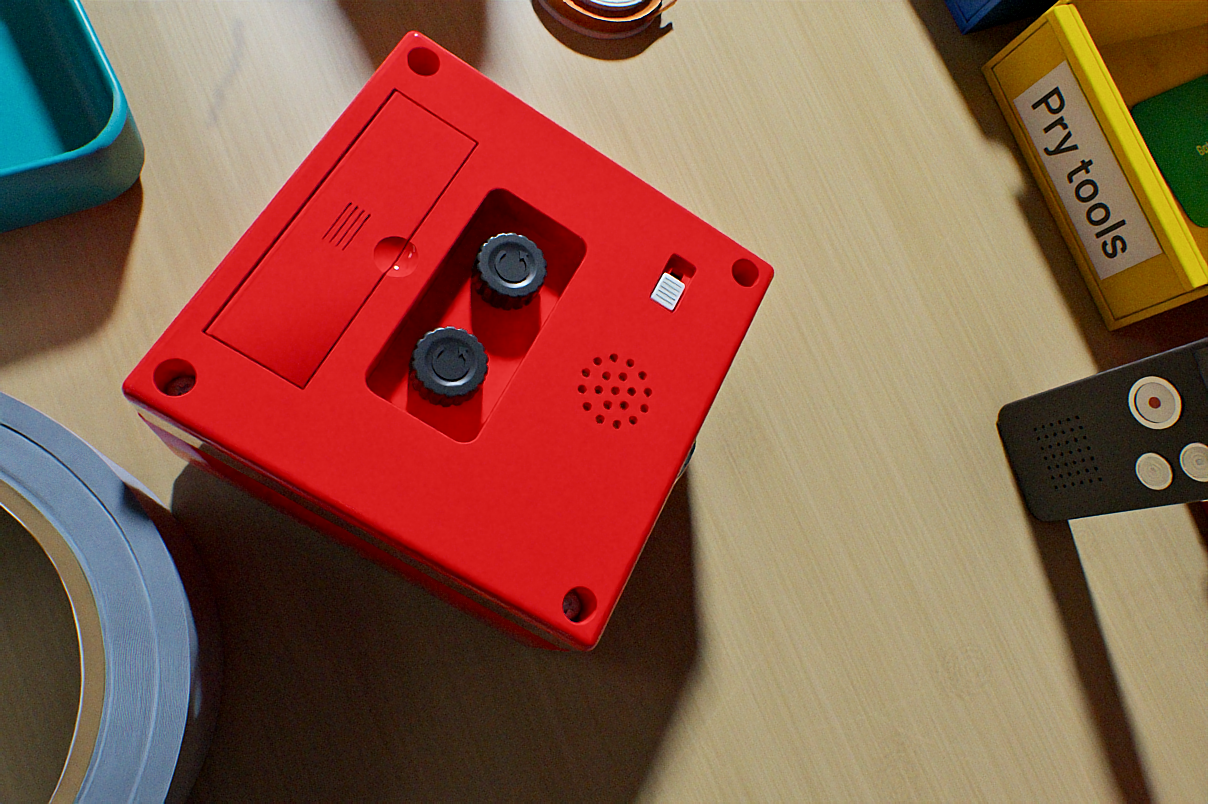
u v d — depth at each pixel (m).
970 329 0.264
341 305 0.144
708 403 0.162
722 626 0.212
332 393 0.140
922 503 0.241
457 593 0.156
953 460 0.249
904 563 0.234
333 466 0.137
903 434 0.245
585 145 0.168
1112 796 0.237
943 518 0.242
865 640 0.224
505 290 0.155
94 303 0.184
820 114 0.266
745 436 0.228
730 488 0.223
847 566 0.228
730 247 0.173
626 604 0.206
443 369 0.148
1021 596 0.244
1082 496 0.233
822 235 0.254
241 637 0.177
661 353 0.161
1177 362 0.202
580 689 0.197
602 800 0.192
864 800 0.213
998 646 0.237
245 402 0.135
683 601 0.211
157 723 0.131
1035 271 0.279
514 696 0.192
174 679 0.133
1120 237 0.268
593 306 0.159
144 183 0.194
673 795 0.198
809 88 0.268
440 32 0.230
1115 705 0.245
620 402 0.156
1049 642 0.243
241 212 0.200
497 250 0.157
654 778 0.197
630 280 0.163
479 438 0.146
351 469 0.137
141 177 0.195
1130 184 0.254
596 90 0.241
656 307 0.164
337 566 0.187
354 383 0.141
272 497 0.160
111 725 0.129
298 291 0.142
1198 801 0.246
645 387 0.158
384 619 0.187
